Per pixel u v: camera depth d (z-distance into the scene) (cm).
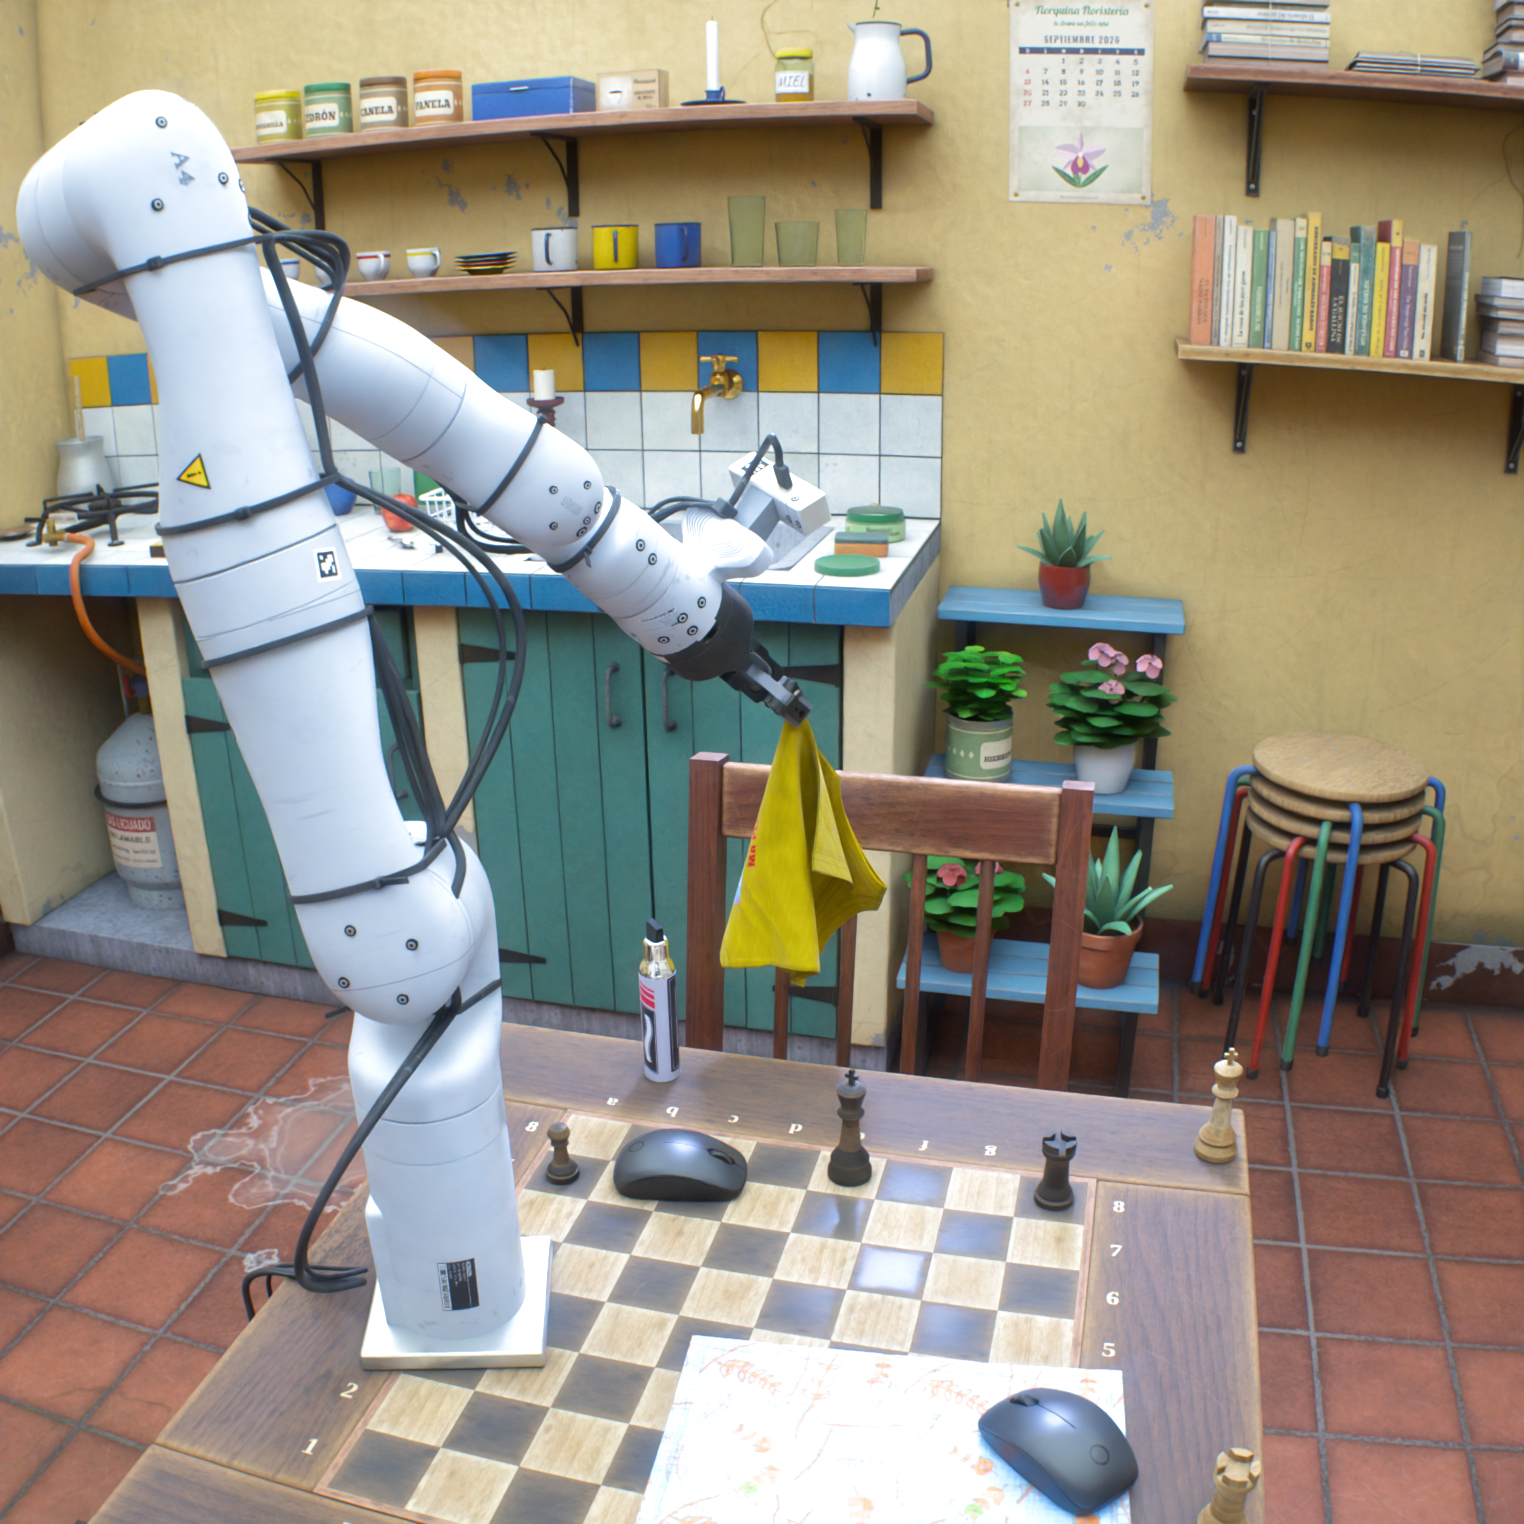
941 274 245.2
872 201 242.8
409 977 75.6
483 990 82.9
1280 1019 266.0
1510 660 242.7
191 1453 78.6
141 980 286.1
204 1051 260.3
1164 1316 89.8
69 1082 248.8
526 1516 75.3
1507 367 210.0
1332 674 252.7
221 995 280.6
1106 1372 85.1
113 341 291.8
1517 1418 165.9
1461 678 246.4
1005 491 256.7
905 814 133.3
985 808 131.2
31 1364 179.9
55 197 61.7
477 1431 81.5
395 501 74.0
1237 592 252.1
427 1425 81.8
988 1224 99.9
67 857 301.8
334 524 73.7
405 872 74.1
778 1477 78.1
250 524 67.4
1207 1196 101.6
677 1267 96.2
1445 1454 161.8
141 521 285.9
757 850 117.9
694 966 141.0
